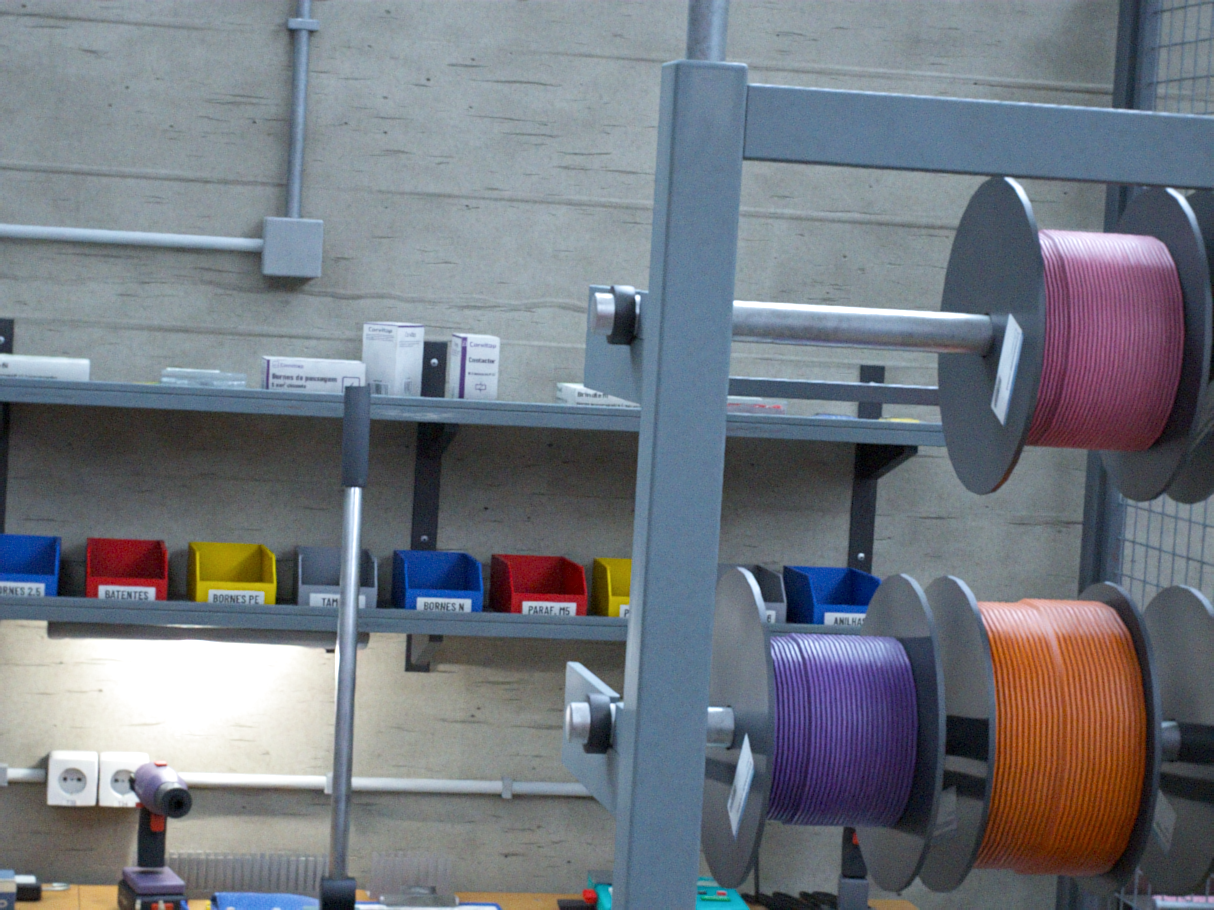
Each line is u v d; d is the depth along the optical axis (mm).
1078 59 4360
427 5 4179
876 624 1833
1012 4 4335
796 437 4078
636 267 4263
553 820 4304
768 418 4069
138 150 4122
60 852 4177
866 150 1610
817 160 1606
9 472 4124
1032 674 1738
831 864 4387
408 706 4252
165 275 4142
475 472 4244
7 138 4088
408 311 4208
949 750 1777
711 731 1759
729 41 4263
